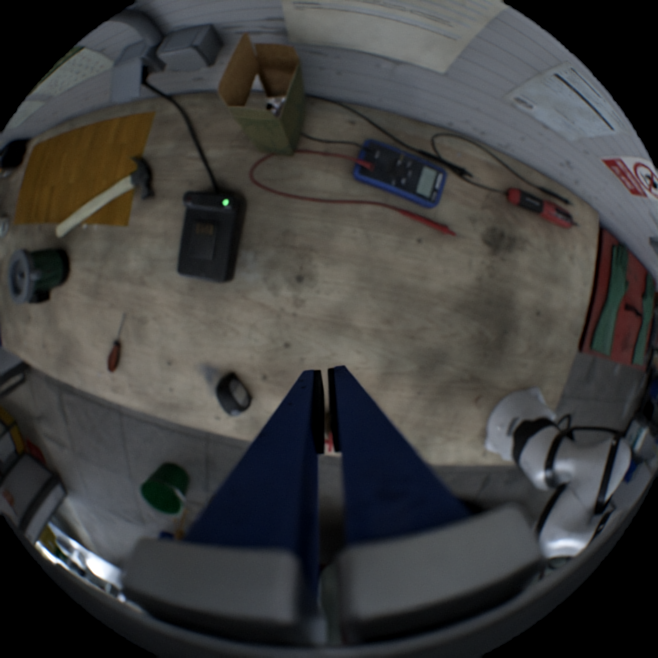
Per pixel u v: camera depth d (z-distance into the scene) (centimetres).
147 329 58.9
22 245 53.6
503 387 61.4
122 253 55.1
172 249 55.1
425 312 57.6
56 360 61.2
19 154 41.9
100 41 15.4
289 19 23.2
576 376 158.4
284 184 52.4
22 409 172.2
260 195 52.8
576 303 56.6
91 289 56.9
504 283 56.0
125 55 22.8
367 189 52.5
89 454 176.7
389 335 58.7
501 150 49.6
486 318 57.8
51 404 167.8
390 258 55.4
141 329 58.9
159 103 47.3
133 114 47.5
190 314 58.1
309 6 19.8
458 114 41.8
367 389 61.4
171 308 57.8
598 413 167.0
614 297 57.9
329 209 53.4
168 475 159.4
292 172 51.8
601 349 61.4
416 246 54.8
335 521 183.2
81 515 201.9
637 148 12.4
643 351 61.8
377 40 26.1
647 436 144.7
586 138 26.1
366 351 59.5
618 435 29.9
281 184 52.4
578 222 52.0
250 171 51.4
